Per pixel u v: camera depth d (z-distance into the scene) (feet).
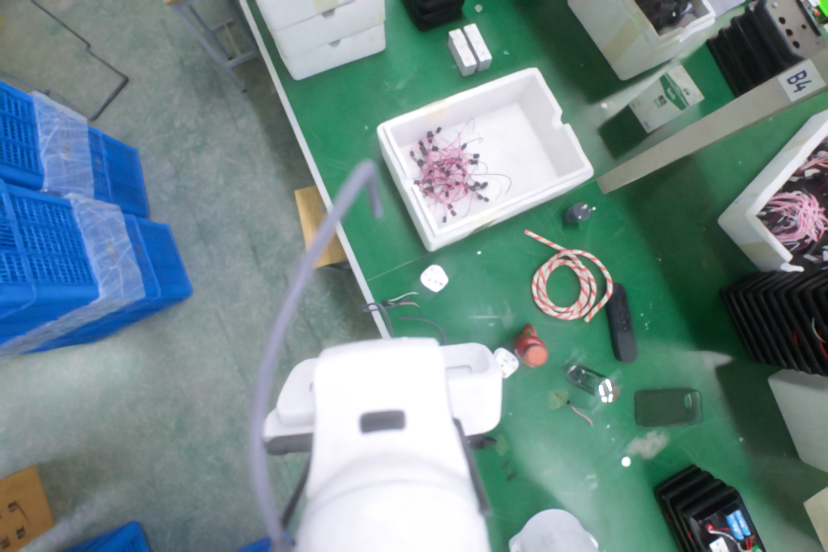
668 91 1.429
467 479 0.338
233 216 4.025
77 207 2.739
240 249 3.979
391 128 1.315
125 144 3.896
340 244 2.529
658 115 1.537
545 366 1.495
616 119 1.652
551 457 1.447
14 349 2.826
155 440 3.687
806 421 1.379
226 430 3.725
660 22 1.409
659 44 1.432
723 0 1.746
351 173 1.579
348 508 0.259
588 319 1.496
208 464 3.673
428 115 1.339
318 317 3.908
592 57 1.692
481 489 0.324
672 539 1.413
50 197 2.547
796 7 1.442
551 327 1.516
